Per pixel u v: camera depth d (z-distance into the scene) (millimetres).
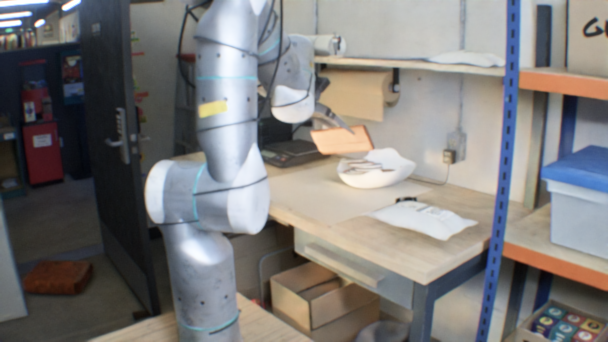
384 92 1718
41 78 4861
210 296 832
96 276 2882
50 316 2379
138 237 2316
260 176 802
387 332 1805
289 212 1506
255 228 793
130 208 2342
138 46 3131
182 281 823
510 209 1481
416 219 1240
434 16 1687
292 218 1491
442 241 1266
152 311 2399
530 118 1468
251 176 773
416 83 1815
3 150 4700
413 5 1751
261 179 797
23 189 4467
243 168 776
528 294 1570
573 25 981
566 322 1276
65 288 2601
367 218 1445
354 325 1910
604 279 934
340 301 1820
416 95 1826
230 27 734
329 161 2109
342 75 1864
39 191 4610
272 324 1068
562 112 1340
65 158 5232
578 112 1331
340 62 1716
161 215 804
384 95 1721
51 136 4704
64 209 4091
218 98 749
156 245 3380
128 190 2311
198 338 850
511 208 1489
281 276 1943
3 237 2218
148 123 3297
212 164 774
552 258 1037
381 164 1708
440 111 1752
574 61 998
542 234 1161
